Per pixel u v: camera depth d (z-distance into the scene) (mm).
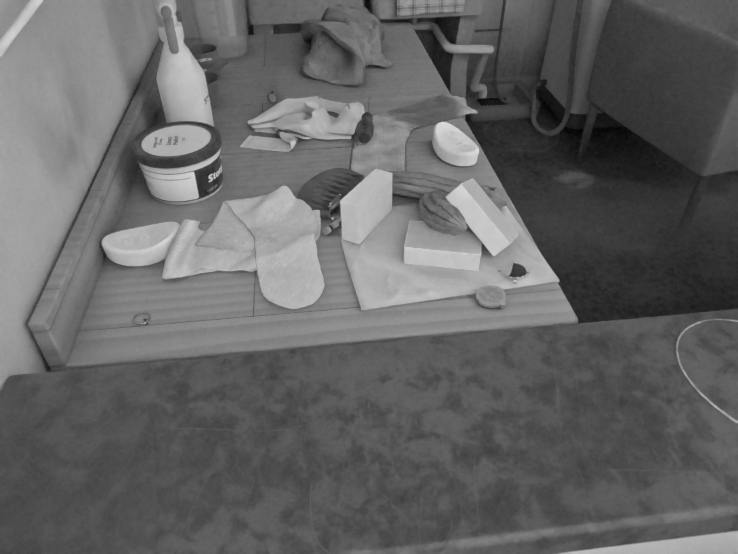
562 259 2182
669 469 445
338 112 1053
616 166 2710
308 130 960
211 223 790
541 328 561
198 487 437
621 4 2251
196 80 915
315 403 495
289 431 474
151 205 826
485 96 3106
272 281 687
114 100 887
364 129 945
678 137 2101
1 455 459
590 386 507
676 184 2583
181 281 698
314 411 489
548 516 417
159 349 613
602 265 2153
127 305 666
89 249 682
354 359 533
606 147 2852
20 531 412
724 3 2349
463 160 886
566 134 2962
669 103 2106
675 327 561
